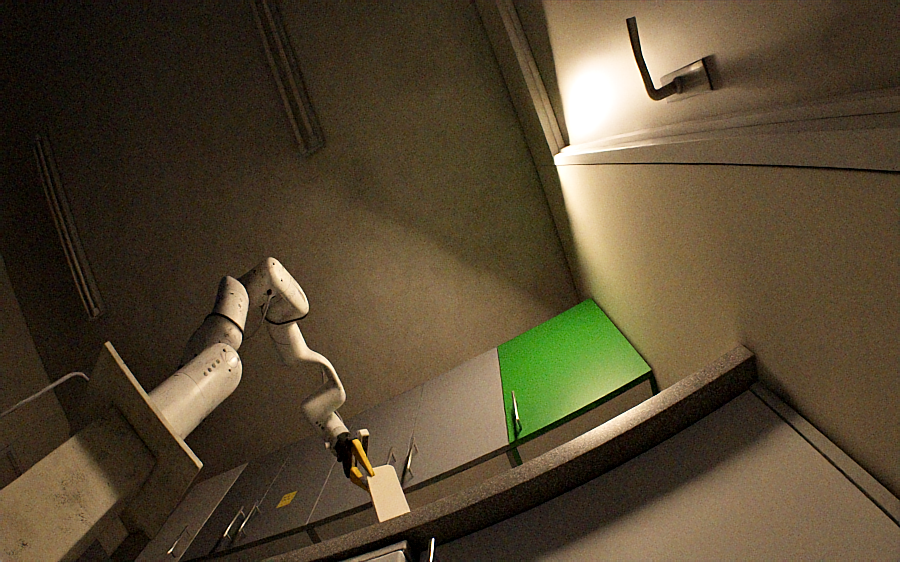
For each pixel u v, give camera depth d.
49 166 2.160
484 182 2.196
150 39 2.060
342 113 2.142
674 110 0.659
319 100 2.131
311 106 2.125
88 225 2.290
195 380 0.671
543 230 2.234
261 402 2.477
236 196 2.236
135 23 2.038
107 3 2.008
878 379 0.289
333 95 2.125
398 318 2.345
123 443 0.476
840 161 0.274
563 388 1.331
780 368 0.472
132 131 2.168
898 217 0.229
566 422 1.200
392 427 1.687
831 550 0.288
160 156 2.197
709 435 0.510
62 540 0.332
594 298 1.801
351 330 2.366
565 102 1.350
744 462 0.439
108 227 2.289
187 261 2.317
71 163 2.210
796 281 0.392
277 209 2.246
